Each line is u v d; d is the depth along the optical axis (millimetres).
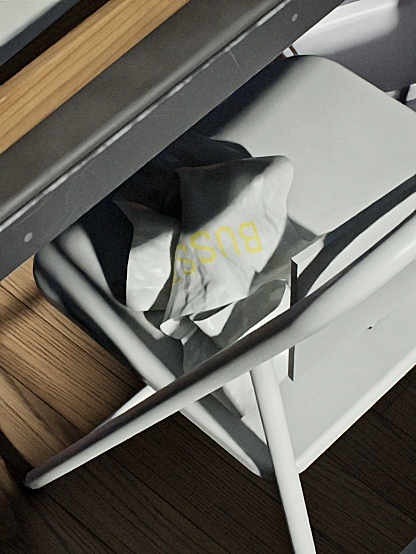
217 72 992
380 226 854
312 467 1584
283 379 1132
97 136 930
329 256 834
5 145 918
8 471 1593
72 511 1560
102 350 1689
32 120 927
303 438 1098
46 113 936
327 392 1123
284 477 1058
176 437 1613
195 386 999
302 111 1310
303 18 1045
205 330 1125
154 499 1565
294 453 1090
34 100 917
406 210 863
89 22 929
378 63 1922
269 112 1311
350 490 1565
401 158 1271
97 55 947
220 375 954
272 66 1347
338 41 1950
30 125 928
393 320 1163
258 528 1540
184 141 1281
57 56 912
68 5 991
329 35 1958
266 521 1545
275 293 1152
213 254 1145
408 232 785
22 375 1671
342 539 1529
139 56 972
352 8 1967
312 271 832
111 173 958
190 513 1554
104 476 1585
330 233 827
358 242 848
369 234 851
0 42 970
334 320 811
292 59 1352
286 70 1343
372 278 787
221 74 998
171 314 1146
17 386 1662
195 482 1577
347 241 837
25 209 903
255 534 1536
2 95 891
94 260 1211
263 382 979
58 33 975
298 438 1098
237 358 915
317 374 1133
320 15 1063
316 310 806
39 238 934
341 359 1141
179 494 1568
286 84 1332
